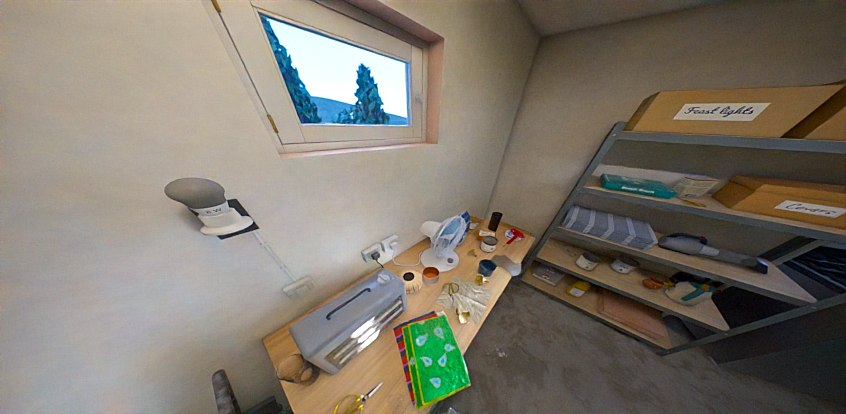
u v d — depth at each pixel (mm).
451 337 629
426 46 655
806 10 672
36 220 260
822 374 970
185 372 496
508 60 967
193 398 544
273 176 441
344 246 711
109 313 349
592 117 1148
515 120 1414
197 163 345
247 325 565
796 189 691
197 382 532
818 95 580
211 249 418
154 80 277
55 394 345
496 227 1265
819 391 1034
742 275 878
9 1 197
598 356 1217
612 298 1451
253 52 376
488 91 960
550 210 1585
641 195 935
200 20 282
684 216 1115
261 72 396
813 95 584
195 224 380
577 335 1335
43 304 294
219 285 462
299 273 618
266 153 412
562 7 829
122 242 323
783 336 985
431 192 999
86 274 311
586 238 1155
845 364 899
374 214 753
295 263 590
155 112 290
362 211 698
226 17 335
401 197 831
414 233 1065
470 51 734
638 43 919
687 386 1091
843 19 645
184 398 525
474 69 801
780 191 713
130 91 268
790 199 712
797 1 674
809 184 747
